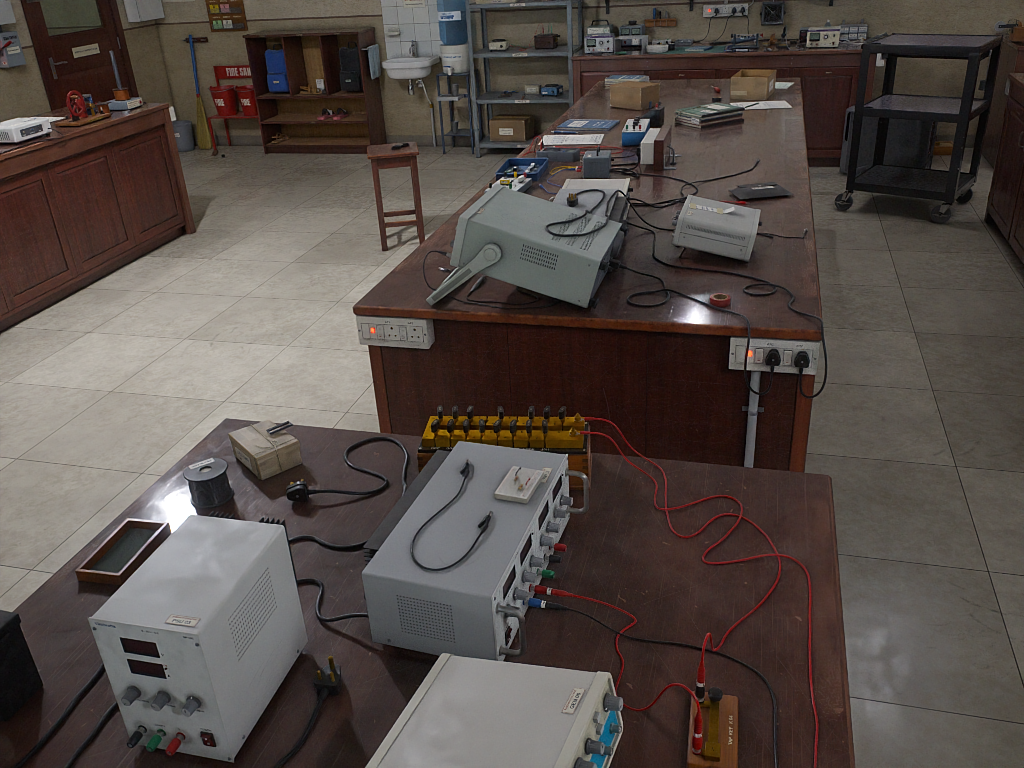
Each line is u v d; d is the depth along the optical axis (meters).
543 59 7.916
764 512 1.542
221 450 1.839
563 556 1.466
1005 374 3.806
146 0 8.367
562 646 1.283
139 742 1.154
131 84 8.449
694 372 2.395
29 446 3.731
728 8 7.288
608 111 4.900
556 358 2.488
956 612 2.551
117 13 8.202
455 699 1.068
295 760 1.131
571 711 1.005
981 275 4.823
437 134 8.493
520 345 2.500
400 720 1.055
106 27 8.102
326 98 8.615
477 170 7.586
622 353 2.427
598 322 2.340
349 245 5.931
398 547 1.287
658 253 2.769
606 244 2.416
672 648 1.267
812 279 2.501
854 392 3.741
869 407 3.622
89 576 1.469
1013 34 6.378
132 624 1.048
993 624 2.500
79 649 1.335
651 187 3.457
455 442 1.635
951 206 5.941
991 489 3.072
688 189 3.402
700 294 2.449
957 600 2.594
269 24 8.445
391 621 1.265
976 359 3.946
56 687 1.268
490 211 2.443
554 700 1.028
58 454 3.657
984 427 3.435
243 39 8.582
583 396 2.520
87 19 8.927
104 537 1.588
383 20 8.133
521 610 1.316
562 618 1.335
